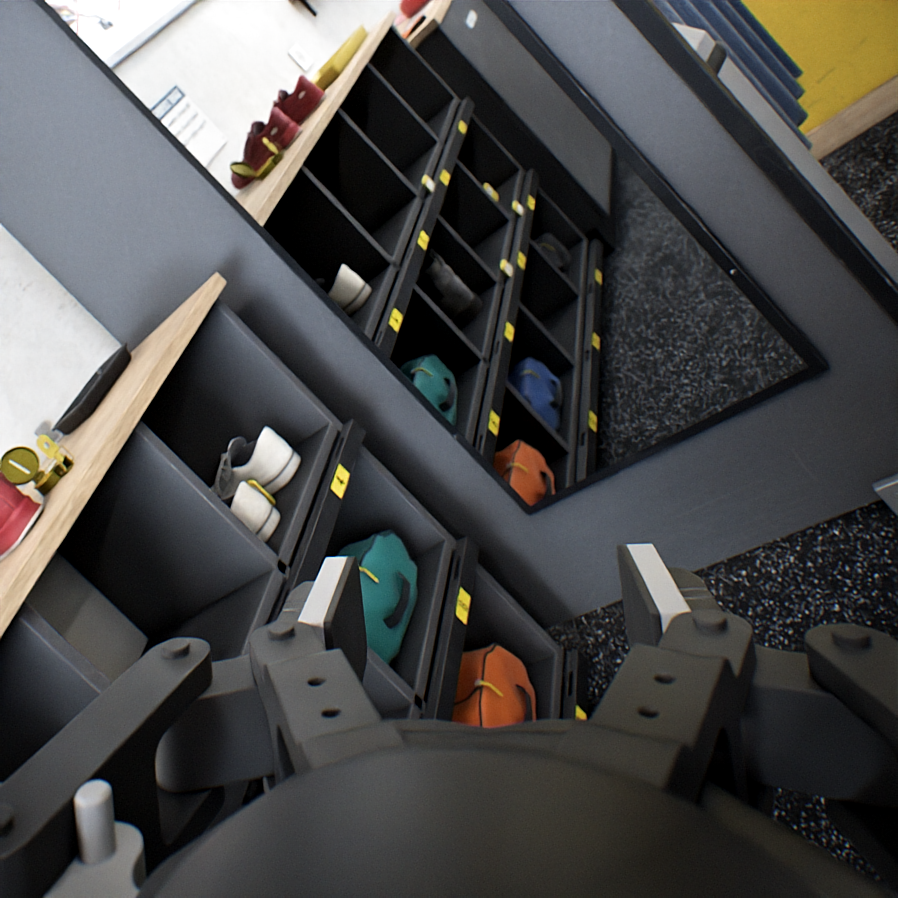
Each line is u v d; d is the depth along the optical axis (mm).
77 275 1714
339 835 61
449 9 1206
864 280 1187
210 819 146
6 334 1621
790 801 1189
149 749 132
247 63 1354
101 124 1527
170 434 1649
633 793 64
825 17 2061
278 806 69
